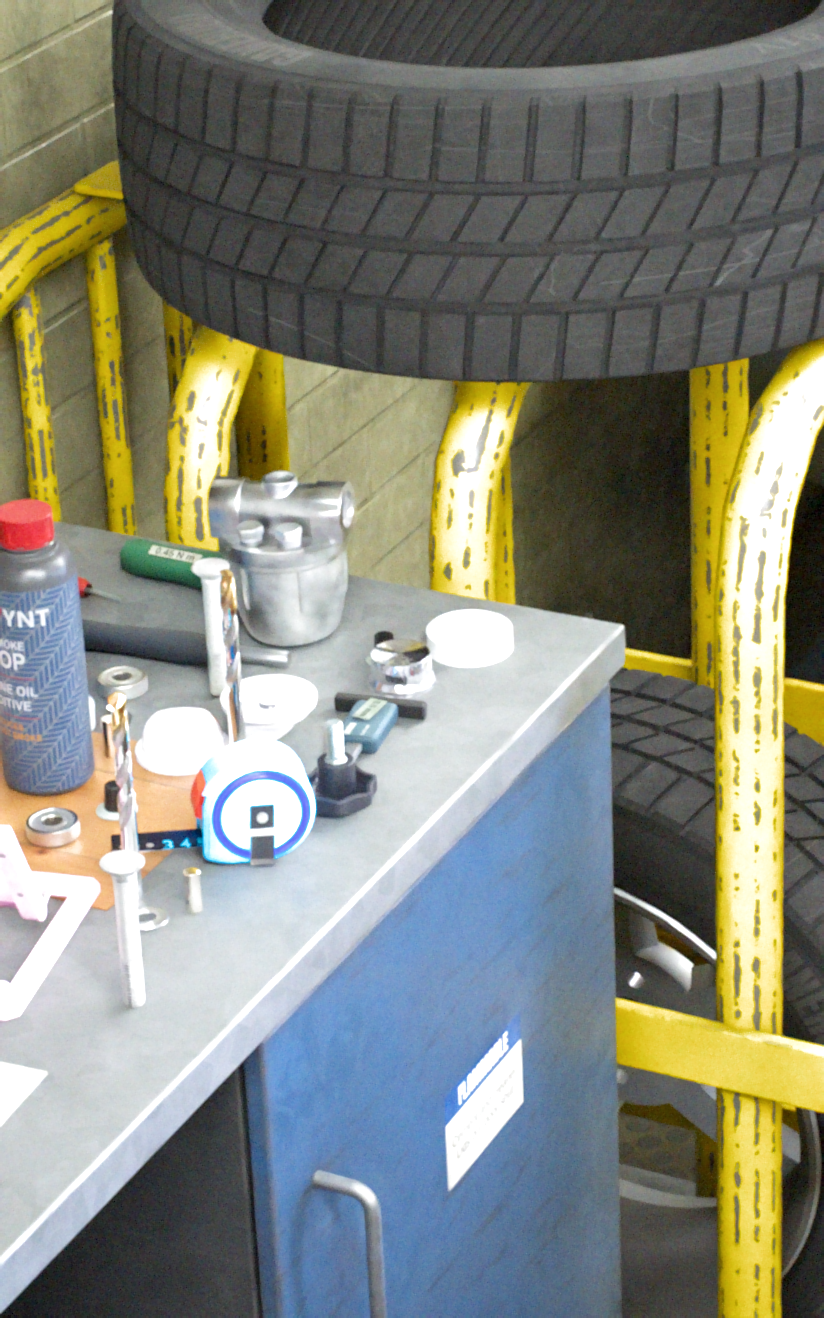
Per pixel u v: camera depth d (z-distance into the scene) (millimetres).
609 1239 2539
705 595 2982
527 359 2369
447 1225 2268
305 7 2820
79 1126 1854
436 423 3563
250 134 2374
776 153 2339
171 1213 2072
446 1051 2219
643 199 2320
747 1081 2565
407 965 2144
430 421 3550
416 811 2136
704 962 3146
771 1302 2670
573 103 2294
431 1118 2216
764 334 2395
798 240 2374
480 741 2212
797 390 2420
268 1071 1998
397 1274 2210
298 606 2312
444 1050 2216
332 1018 2062
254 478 3147
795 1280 2846
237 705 2172
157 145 2462
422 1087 2195
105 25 2876
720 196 2334
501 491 3048
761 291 2377
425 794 2154
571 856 2350
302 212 2371
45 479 2822
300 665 2315
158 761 2191
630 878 2749
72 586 2120
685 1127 3287
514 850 2261
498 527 3062
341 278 2377
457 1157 2262
